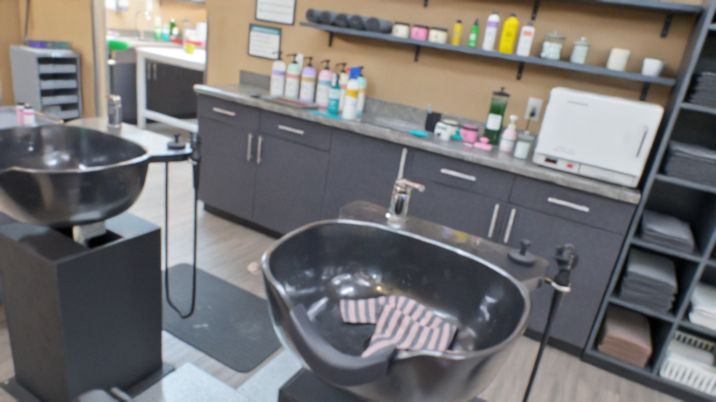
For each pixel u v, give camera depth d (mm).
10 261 1499
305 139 2762
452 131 2606
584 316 2238
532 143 2534
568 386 2154
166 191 1689
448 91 2707
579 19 2309
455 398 799
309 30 3043
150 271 1694
